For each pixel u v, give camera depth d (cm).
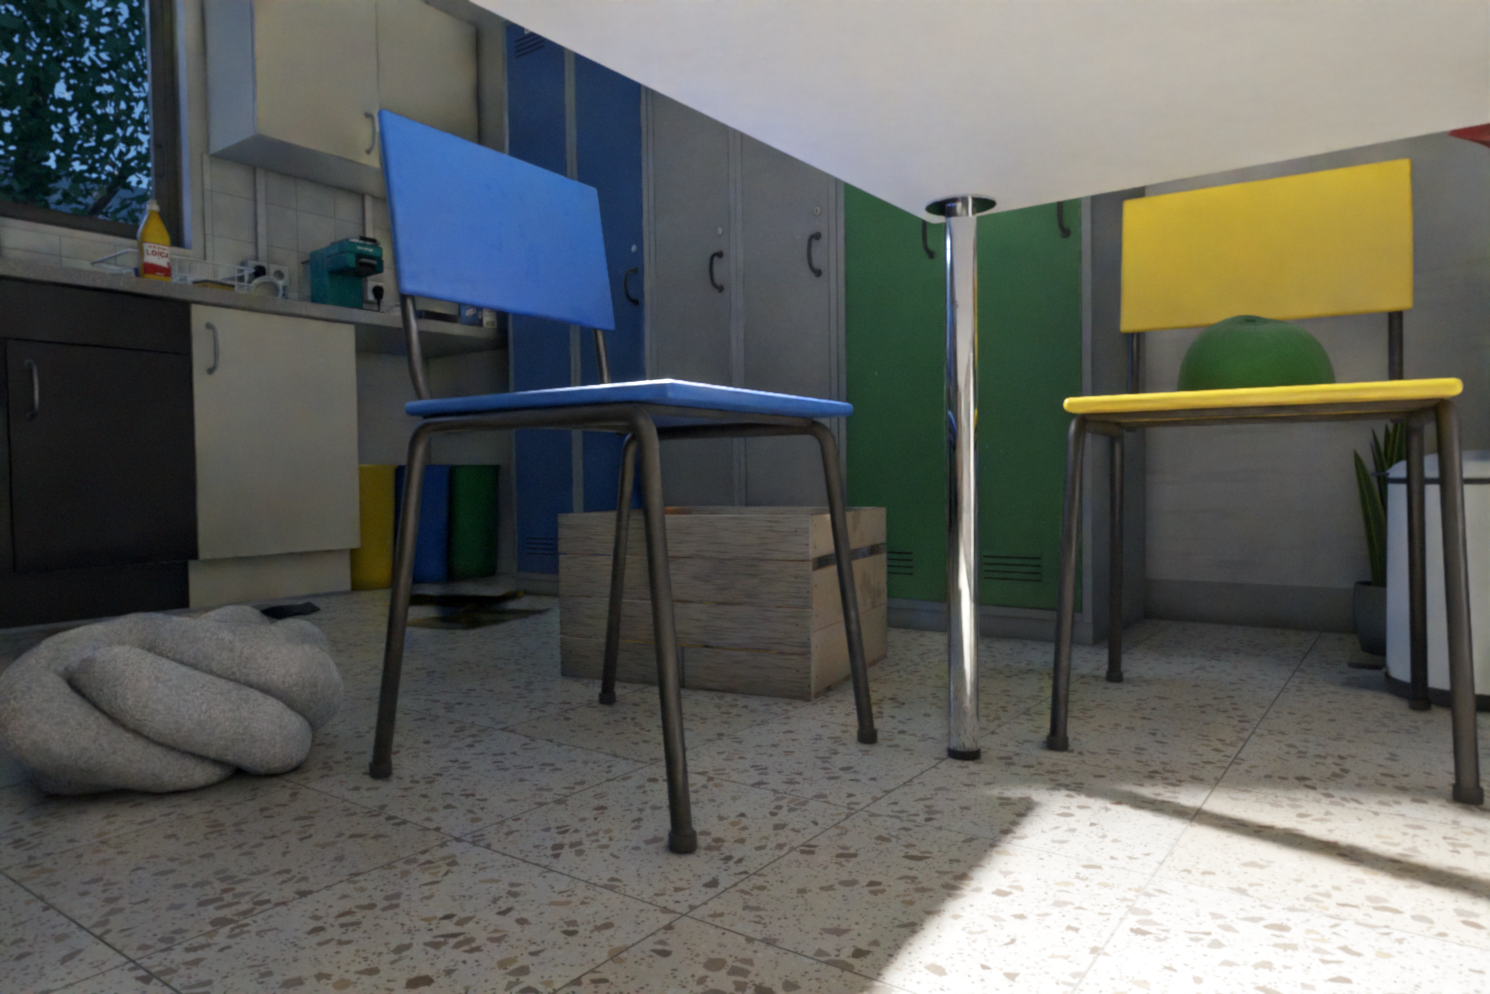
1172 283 154.8
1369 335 204.9
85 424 244.1
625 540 149.8
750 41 74.5
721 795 108.9
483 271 126.3
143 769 108.8
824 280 232.4
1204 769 115.8
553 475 291.5
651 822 100.7
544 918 79.1
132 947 75.1
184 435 263.5
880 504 225.5
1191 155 103.0
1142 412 124.9
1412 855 89.3
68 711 105.9
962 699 120.4
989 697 154.5
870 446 226.5
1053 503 201.3
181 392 262.7
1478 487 140.2
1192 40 75.4
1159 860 89.0
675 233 259.7
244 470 276.8
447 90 362.0
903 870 87.6
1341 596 209.6
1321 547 211.5
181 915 80.6
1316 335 210.7
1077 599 199.0
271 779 117.1
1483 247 193.0
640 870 88.4
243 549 276.7
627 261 270.5
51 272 234.5
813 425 129.7
